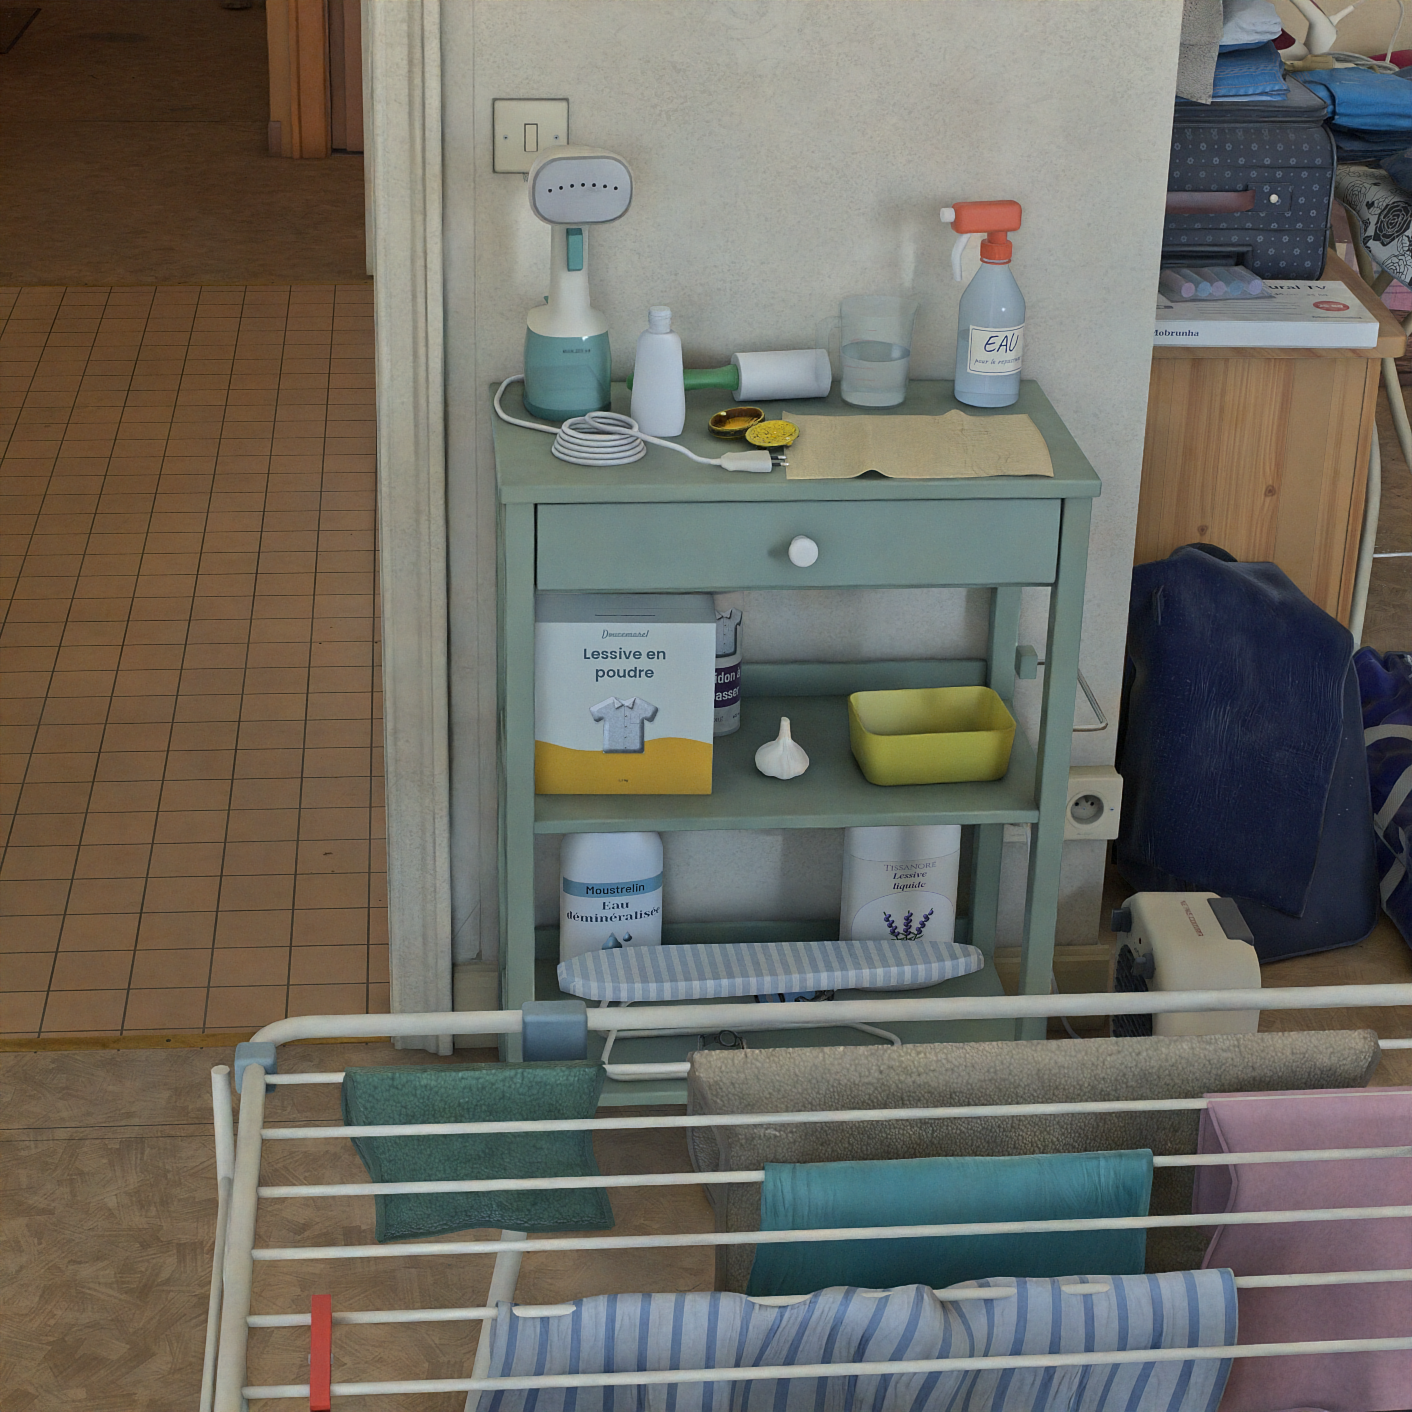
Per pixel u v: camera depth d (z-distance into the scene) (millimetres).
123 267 6566
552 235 2984
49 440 5475
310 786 4144
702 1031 3289
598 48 3027
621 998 3152
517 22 3007
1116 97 3104
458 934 3448
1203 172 3997
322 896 3842
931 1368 1455
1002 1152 1744
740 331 3172
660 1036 3286
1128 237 3171
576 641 3009
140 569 4887
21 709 4359
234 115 7976
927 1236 1612
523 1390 1495
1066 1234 1626
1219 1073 1741
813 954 3223
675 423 2993
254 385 5806
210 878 3880
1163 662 3655
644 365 2967
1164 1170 1762
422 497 3189
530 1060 1757
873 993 3387
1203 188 4006
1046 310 3197
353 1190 1585
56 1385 2883
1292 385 3946
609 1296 1494
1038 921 3130
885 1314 1497
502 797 3324
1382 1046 1755
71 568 4884
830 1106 1722
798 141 3090
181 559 4934
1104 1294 1518
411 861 3386
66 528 5054
